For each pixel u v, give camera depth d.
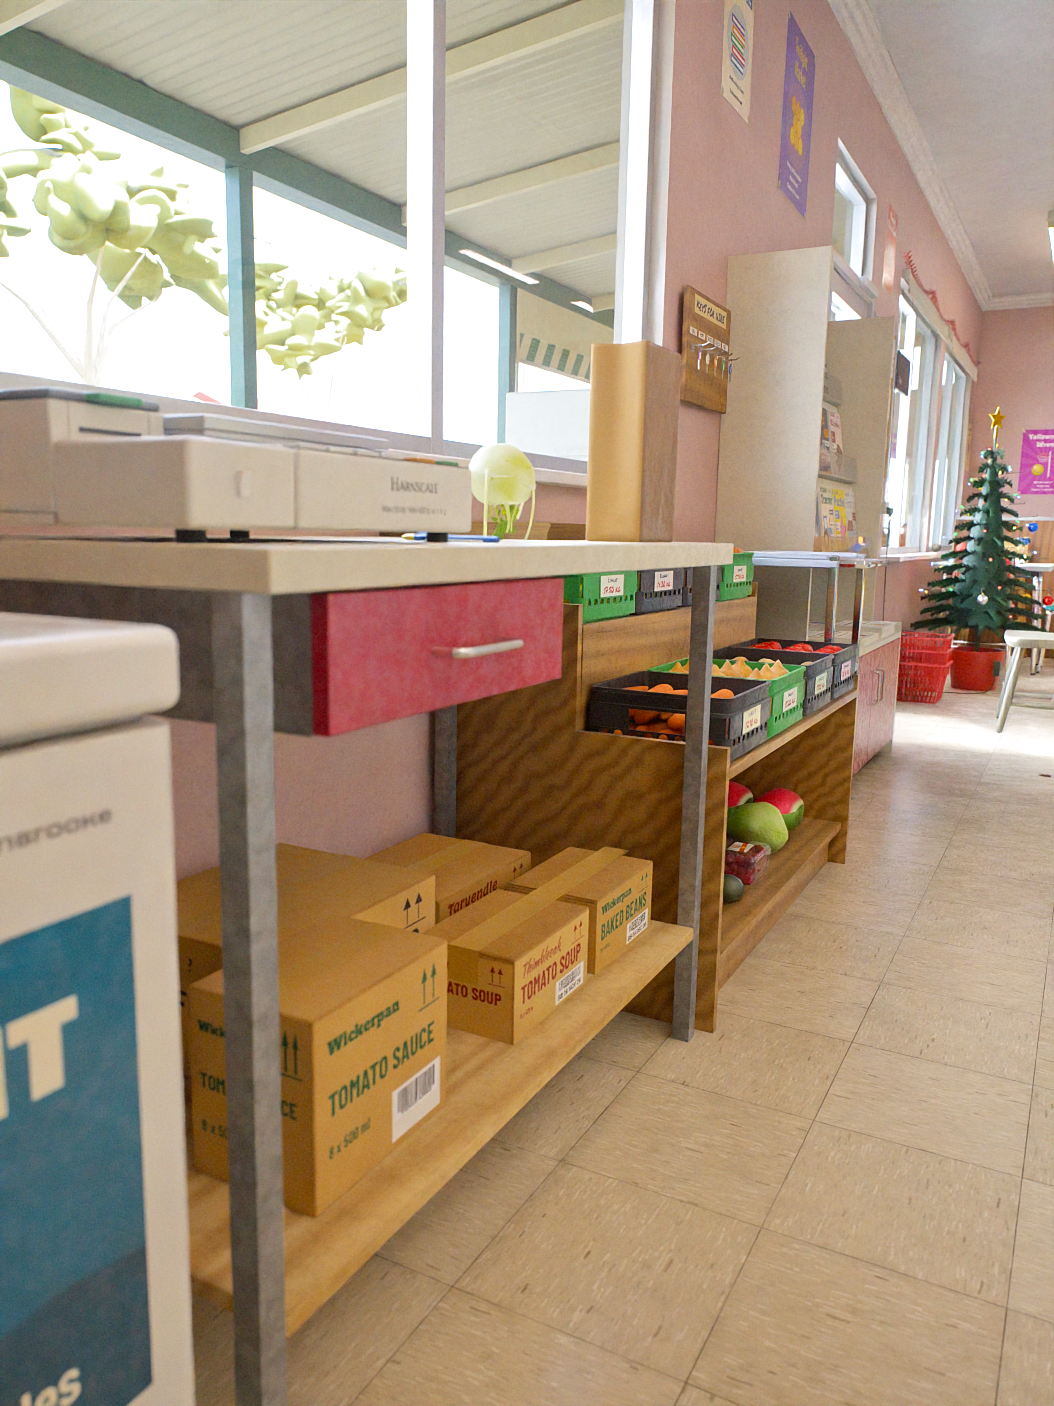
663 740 1.935
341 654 0.885
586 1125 1.648
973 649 6.642
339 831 1.881
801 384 3.361
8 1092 0.615
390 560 0.920
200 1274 0.993
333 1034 1.069
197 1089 1.130
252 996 0.857
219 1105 1.117
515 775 2.084
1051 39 4.677
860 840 3.218
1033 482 9.810
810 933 2.460
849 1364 1.183
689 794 1.855
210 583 0.817
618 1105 1.708
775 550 3.473
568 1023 1.512
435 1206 1.445
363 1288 1.287
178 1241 0.752
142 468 0.859
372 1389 1.136
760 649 2.705
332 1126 1.083
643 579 2.255
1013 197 6.852
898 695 5.958
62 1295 0.664
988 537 6.302
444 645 1.026
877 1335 1.226
